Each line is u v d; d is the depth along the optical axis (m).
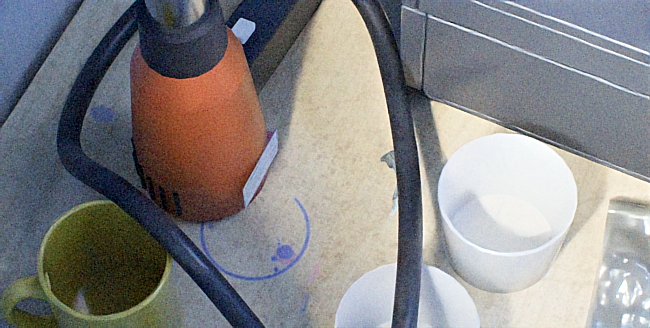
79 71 1.189
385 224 1.125
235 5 1.214
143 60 1.009
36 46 1.224
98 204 1.029
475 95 1.134
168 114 1.021
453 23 1.077
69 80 1.186
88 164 1.041
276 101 1.174
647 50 1.009
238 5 1.214
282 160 1.150
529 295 1.097
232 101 1.029
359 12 1.148
